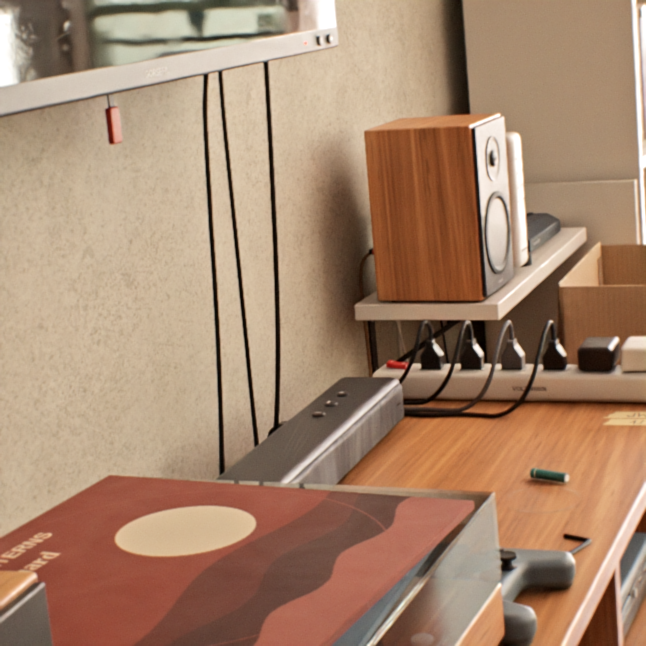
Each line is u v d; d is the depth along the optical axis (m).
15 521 1.391
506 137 2.169
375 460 1.736
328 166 2.108
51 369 1.449
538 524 1.495
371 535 1.074
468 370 1.936
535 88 2.570
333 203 2.125
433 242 2.064
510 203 2.186
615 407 1.853
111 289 1.554
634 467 1.633
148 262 1.627
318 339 2.072
